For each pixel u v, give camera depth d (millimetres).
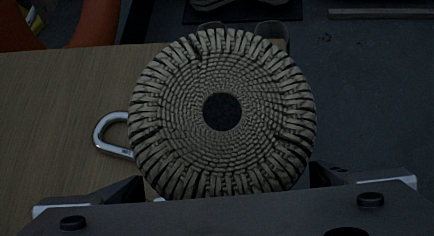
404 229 80
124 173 376
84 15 1028
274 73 164
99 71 445
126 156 376
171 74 163
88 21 1012
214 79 163
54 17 1821
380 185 108
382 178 120
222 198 112
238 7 1651
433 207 89
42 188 380
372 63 1437
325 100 1387
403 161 1232
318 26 1560
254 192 156
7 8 649
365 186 109
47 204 124
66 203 124
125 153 375
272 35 1163
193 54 165
